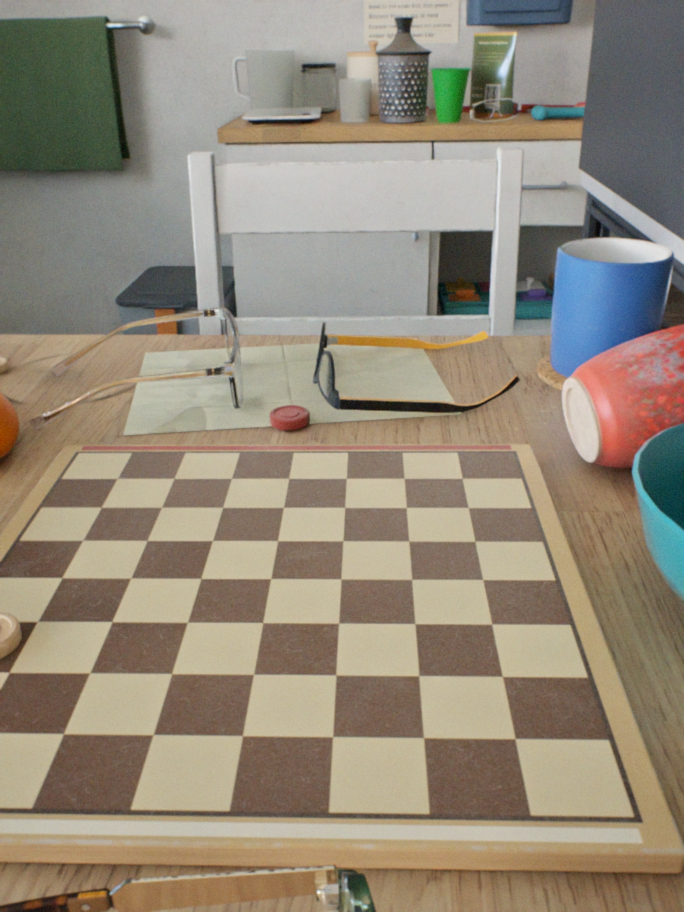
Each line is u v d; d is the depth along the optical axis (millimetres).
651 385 484
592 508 487
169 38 2120
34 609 393
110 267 2395
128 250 2370
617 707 330
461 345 737
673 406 482
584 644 364
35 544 442
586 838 277
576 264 605
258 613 387
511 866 277
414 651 362
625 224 1204
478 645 364
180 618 385
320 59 2122
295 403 628
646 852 273
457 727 322
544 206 1846
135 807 292
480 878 277
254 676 349
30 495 489
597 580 424
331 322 1044
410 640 368
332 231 1008
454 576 410
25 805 293
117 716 330
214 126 2208
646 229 1081
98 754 313
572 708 330
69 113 2125
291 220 1005
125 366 706
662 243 1022
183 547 437
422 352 721
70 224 2347
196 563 424
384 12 2065
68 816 289
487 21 1934
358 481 497
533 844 276
